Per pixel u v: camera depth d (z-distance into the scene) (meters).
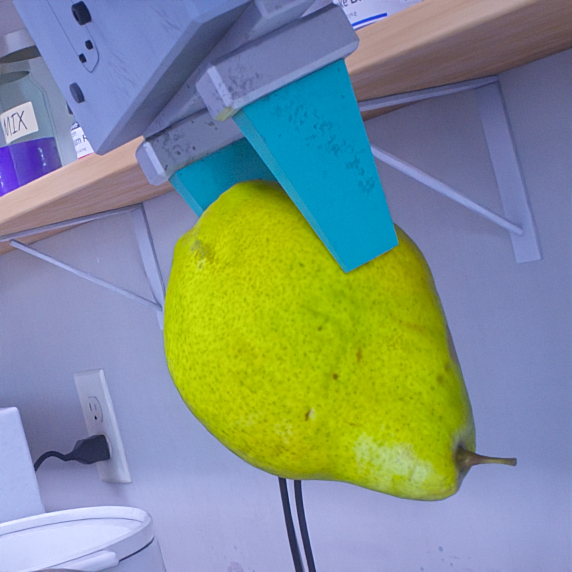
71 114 1.144
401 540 1.186
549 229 0.936
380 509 1.202
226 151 0.419
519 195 0.948
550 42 0.801
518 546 1.051
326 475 0.375
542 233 0.944
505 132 0.943
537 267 0.957
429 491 0.364
